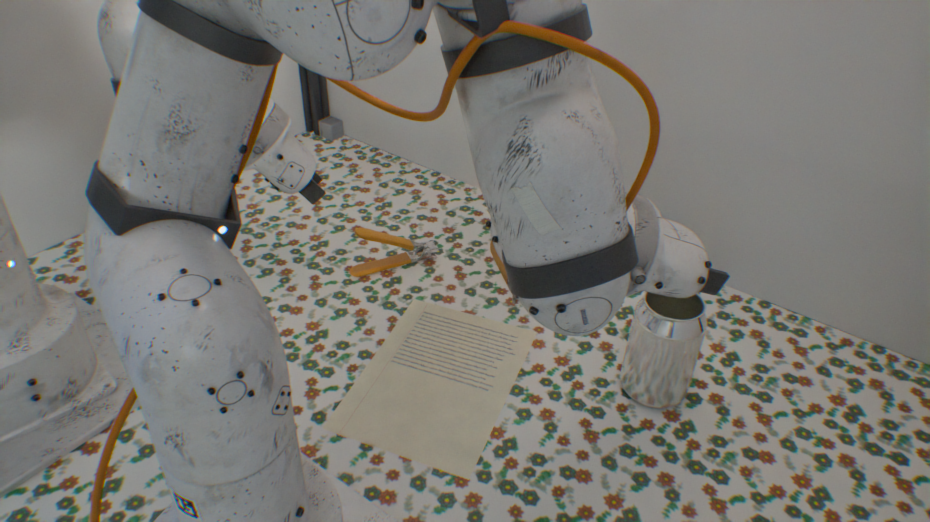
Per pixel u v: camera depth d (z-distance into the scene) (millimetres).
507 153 378
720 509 610
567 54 377
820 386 730
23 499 601
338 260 881
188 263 382
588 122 377
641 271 496
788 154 743
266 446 403
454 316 801
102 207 412
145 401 366
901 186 693
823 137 714
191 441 374
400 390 709
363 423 674
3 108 783
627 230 420
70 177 873
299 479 456
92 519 465
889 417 699
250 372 364
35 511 592
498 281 856
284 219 952
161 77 399
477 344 765
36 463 619
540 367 741
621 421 685
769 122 739
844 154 710
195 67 401
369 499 608
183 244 397
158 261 383
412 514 597
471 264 882
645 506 610
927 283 722
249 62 397
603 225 400
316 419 677
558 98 382
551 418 686
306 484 518
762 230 800
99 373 698
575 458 648
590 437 668
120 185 416
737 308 827
